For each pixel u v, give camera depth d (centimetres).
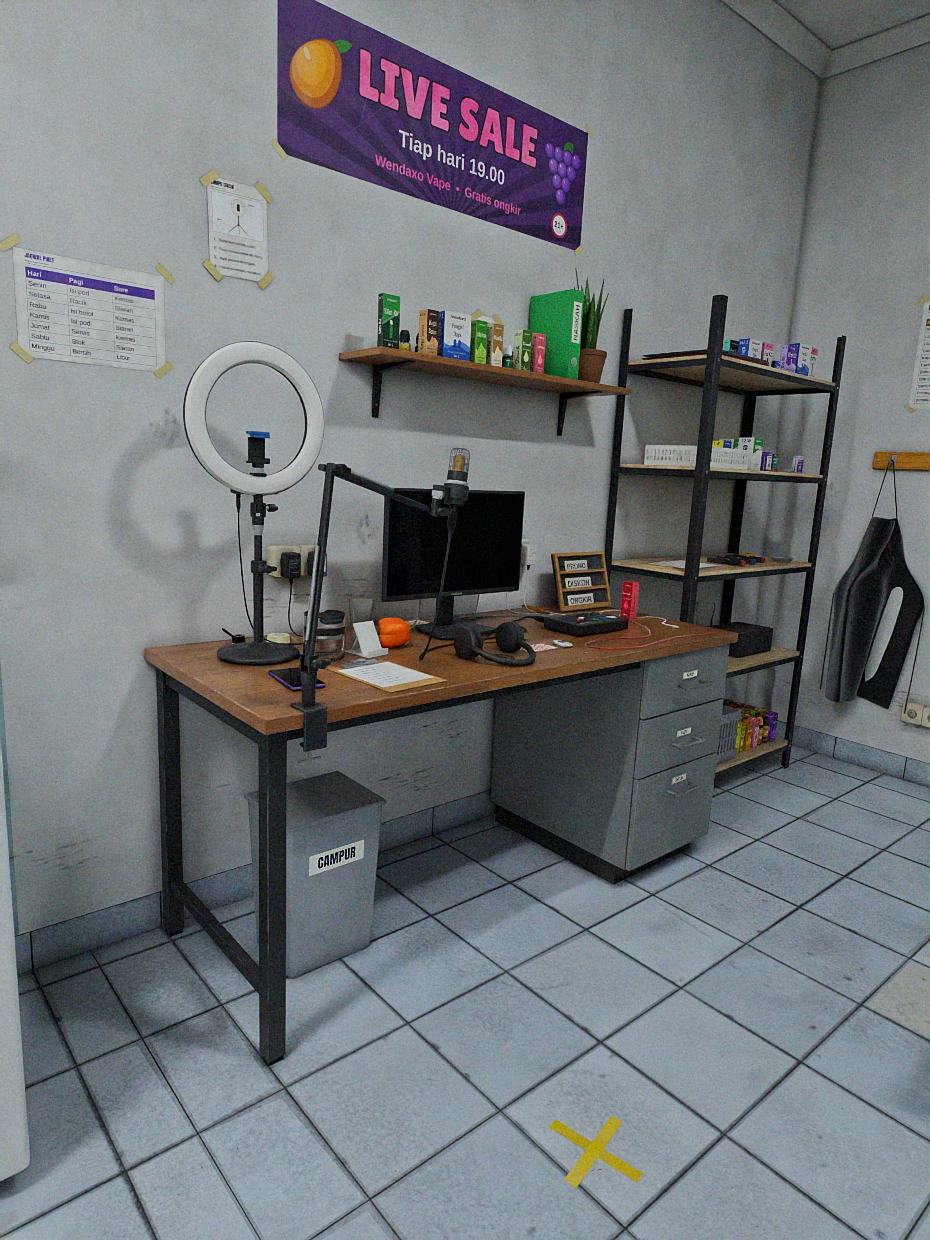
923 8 291.0
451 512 170.4
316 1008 174.2
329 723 152.5
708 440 255.8
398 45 201.9
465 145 220.7
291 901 178.3
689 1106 151.8
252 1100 148.3
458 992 181.8
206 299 181.6
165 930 199.6
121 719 185.9
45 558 169.0
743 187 309.5
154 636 187.5
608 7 246.7
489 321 237.3
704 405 254.9
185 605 191.2
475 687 171.3
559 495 271.4
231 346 165.9
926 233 306.9
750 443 287.5
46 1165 132.7
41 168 156.1
